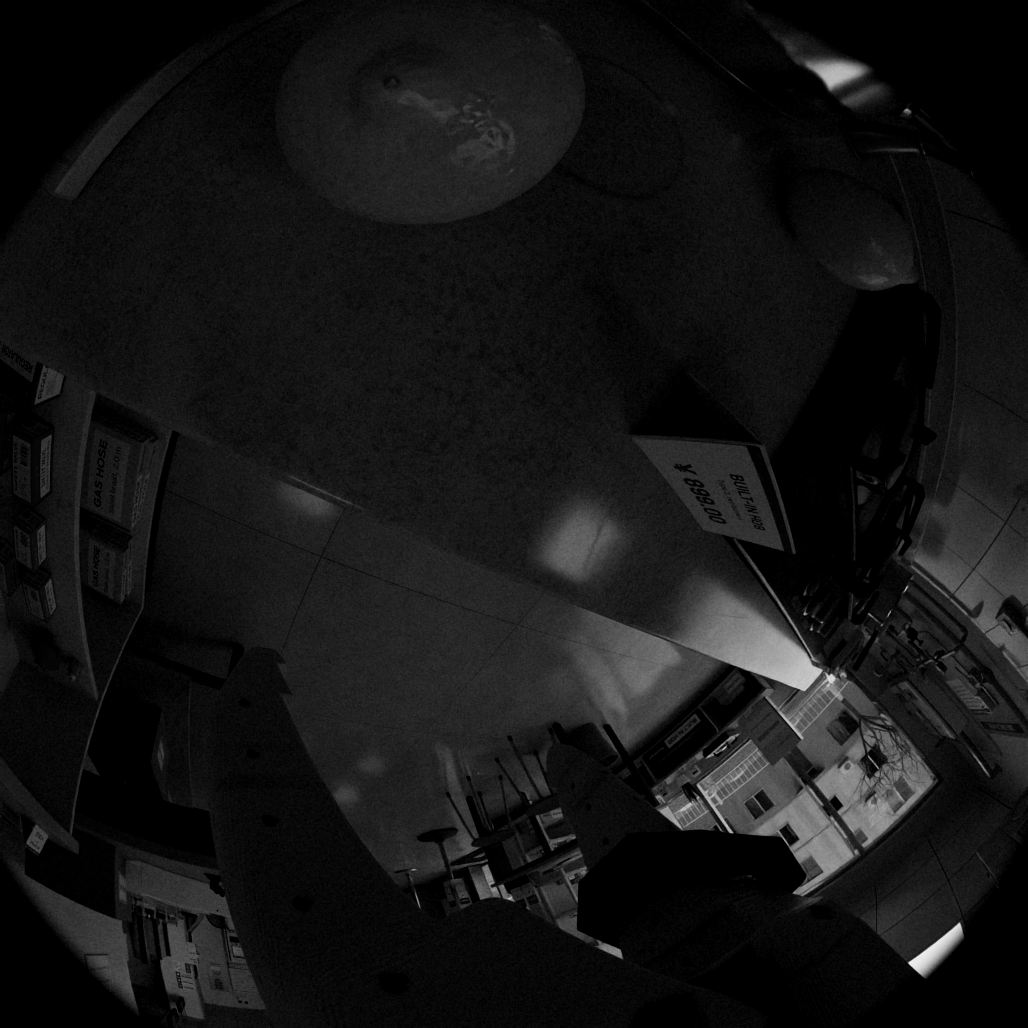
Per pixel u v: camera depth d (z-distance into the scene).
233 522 0.857
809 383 0.171
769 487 0.117
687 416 0.151
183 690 0.815
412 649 1.345
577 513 0.159
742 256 0.113
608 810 0.060
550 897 2.293
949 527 0.447
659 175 0.085
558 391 0.126
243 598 0.982
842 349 0.160
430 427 0.117
